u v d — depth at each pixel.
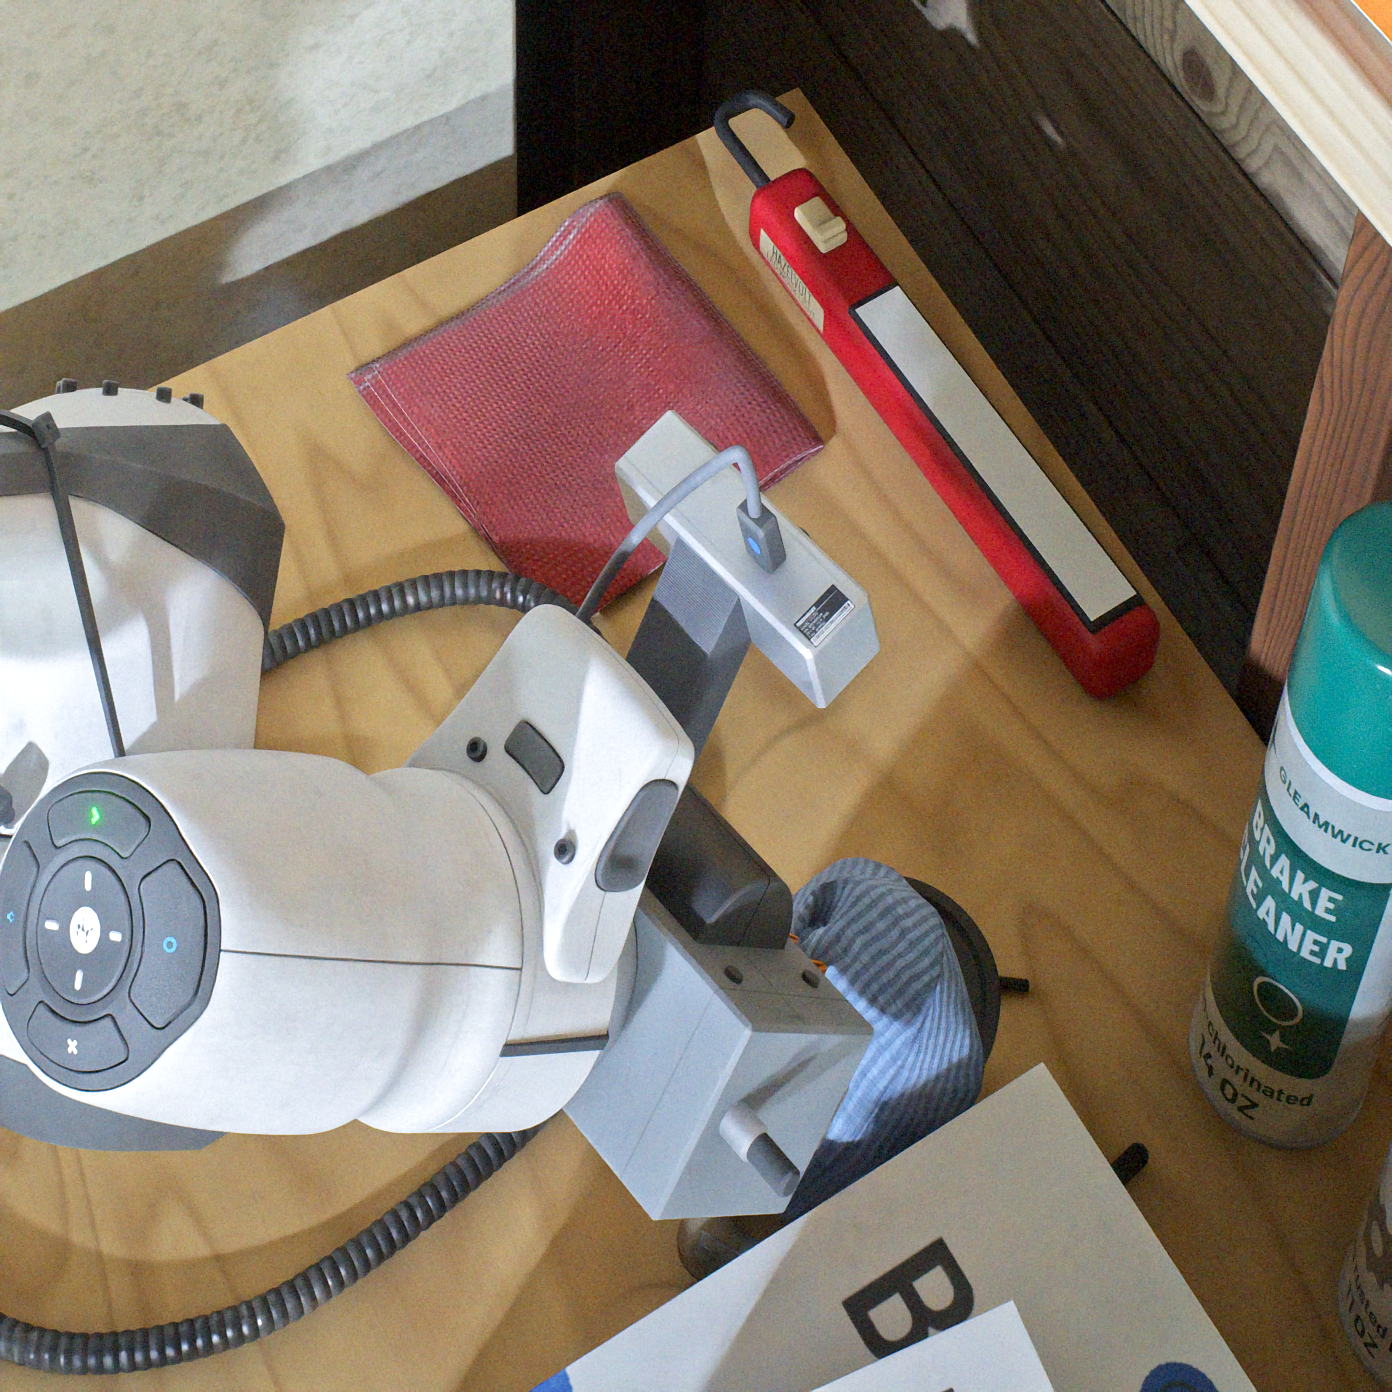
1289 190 1.198
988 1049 1.001
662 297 1.277
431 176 1.414
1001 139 1.412
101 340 1.372
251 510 0.846
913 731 1.163
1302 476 1.090
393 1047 0.778
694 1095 0.853
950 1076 0.986
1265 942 0.992
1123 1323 0.934
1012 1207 0.958
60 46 1.253
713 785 1.153
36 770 0.820
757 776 1.154
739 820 1.143
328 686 1.187
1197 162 1.257
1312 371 1.223
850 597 0.827
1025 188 1.405
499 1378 1.017
